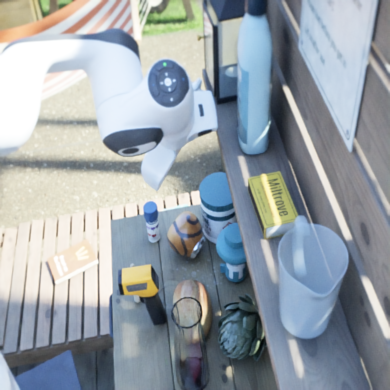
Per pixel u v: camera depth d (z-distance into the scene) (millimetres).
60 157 3123
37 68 718
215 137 3141
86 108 3421
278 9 910
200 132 933
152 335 1221
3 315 2003
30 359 1952
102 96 825
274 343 726
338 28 633
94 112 3387
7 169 3089
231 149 991
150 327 1235
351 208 675
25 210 2859
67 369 1241
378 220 594
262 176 902
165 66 788
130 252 1384
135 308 1271
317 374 692
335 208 751
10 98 668
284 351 717
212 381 1138
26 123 694
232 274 1283
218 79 1046
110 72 819
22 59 704
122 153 863
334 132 704
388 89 532
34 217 2820
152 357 1184
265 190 880
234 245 1207
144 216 1346
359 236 659
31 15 3768
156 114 801
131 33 2019
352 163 653
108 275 2097
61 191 2934
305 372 695
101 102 827
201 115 929
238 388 1123
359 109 610
